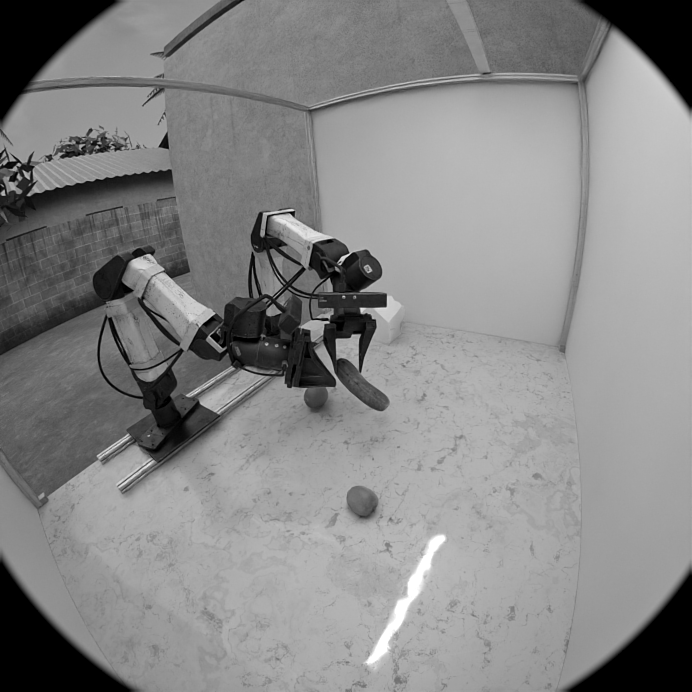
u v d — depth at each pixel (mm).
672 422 204
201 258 2320
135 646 226
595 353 541
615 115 357
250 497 508
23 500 352
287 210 727
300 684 220
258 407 764
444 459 562
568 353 813
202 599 322
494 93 674
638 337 332
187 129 1803
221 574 365
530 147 703
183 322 498
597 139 506
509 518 418
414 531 428
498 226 865
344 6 966
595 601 211
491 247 907
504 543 379
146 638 243
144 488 512
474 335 1043
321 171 1092
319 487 527
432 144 850
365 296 527
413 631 282
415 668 233
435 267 1039
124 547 380
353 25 1012
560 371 782
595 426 453
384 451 600
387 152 936
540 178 730
